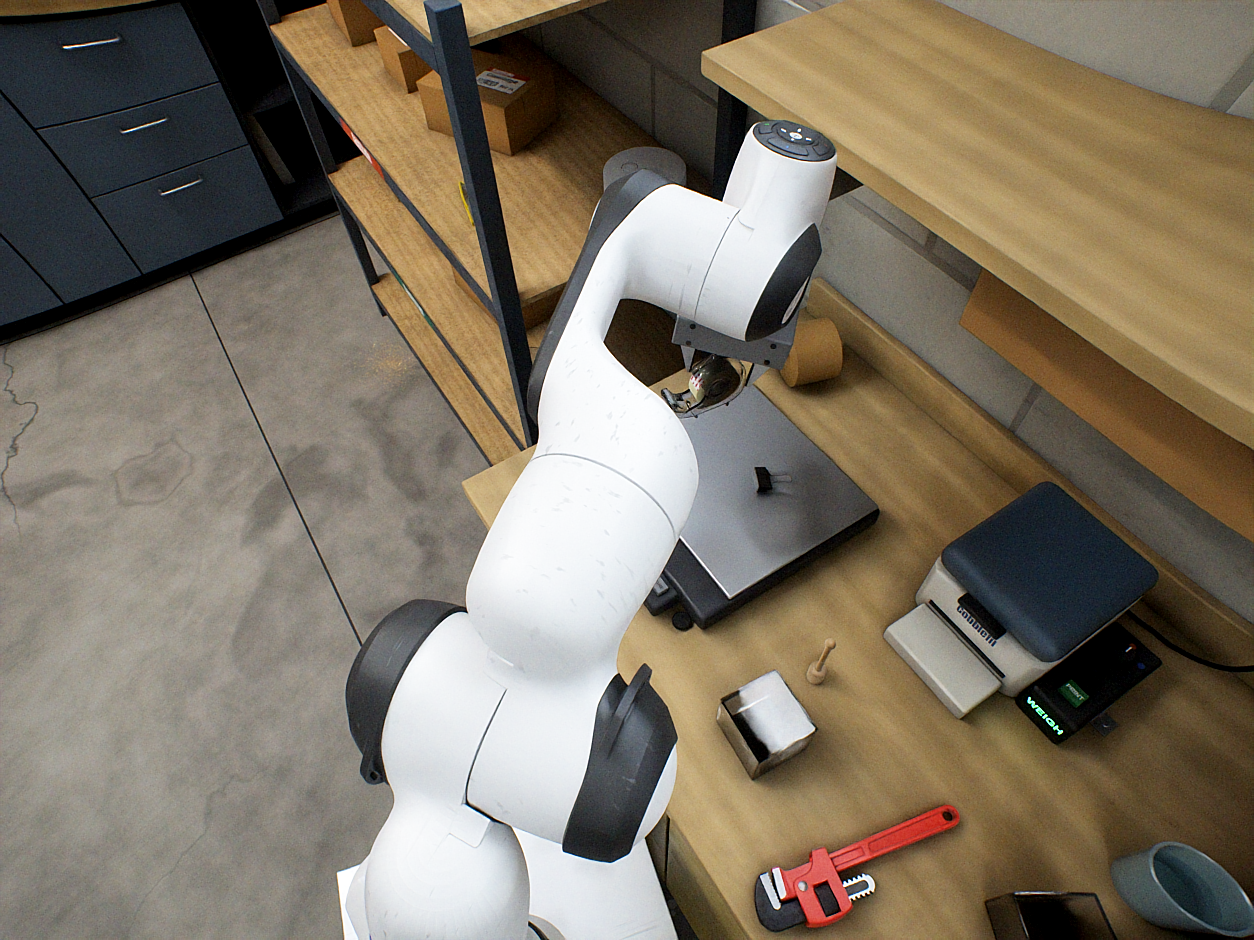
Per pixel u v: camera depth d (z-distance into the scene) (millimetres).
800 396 1214
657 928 967
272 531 2196
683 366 1726
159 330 2716
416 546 2142
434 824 462
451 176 1472
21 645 2028
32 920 1666
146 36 2298
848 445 1154
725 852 843
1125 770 869
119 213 2575
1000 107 726
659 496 459
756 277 585
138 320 2754
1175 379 534
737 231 591
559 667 435
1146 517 944
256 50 2876
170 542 2192
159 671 1965
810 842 844
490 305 1292
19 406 2536
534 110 1493
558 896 994
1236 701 910
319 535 2180
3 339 2729
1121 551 873
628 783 435
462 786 455
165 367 2606
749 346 781
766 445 1101
